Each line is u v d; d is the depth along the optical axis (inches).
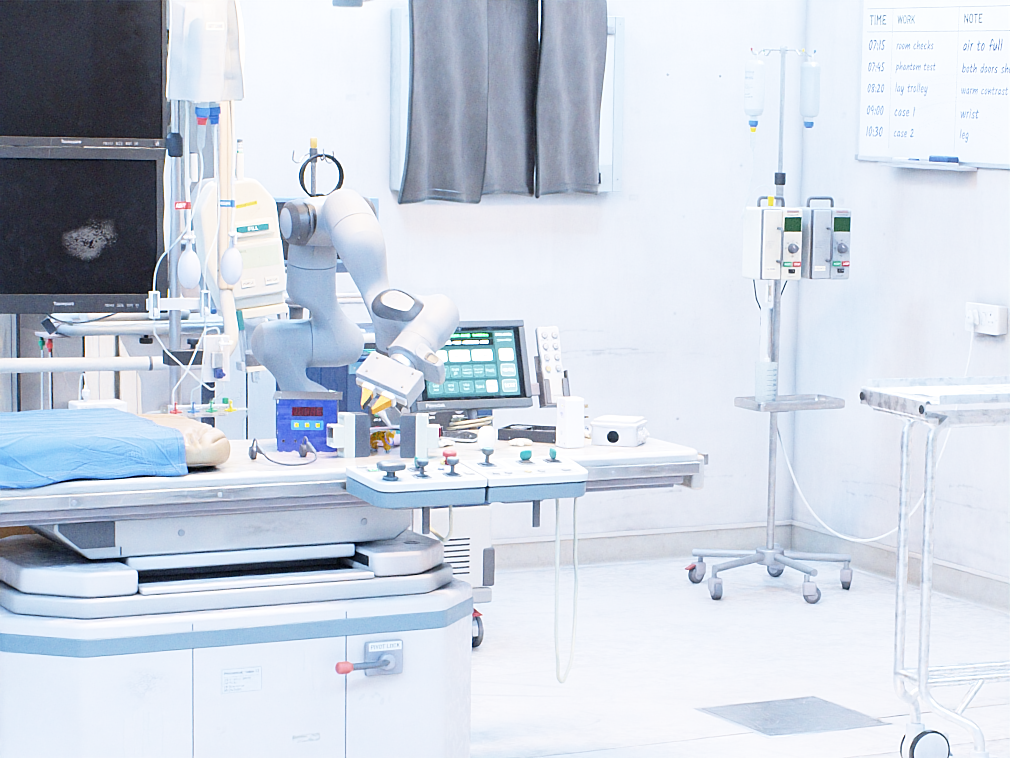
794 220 336.67
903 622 249.84
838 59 363.86
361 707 221.14
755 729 272.81
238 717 215.80
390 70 340.35
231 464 220.66
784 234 336.23
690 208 364.86
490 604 335.49
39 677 209.78
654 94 359.78
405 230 344.27
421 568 224.78
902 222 353.26
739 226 369.11
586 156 144.25
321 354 249.49
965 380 254.71
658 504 368.47
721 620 329.15
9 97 243.93
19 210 245.64
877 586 354.80
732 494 374.24
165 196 232.27
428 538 230.72
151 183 249.86
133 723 211.41
